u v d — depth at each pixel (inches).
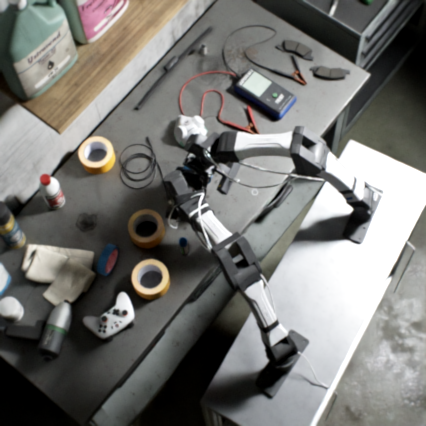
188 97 114.26
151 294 101.01
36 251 104.96
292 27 118.31
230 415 96.23
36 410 133.23
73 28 88.20
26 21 79.33
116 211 107.71
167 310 102.07
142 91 114.92
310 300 101.45
